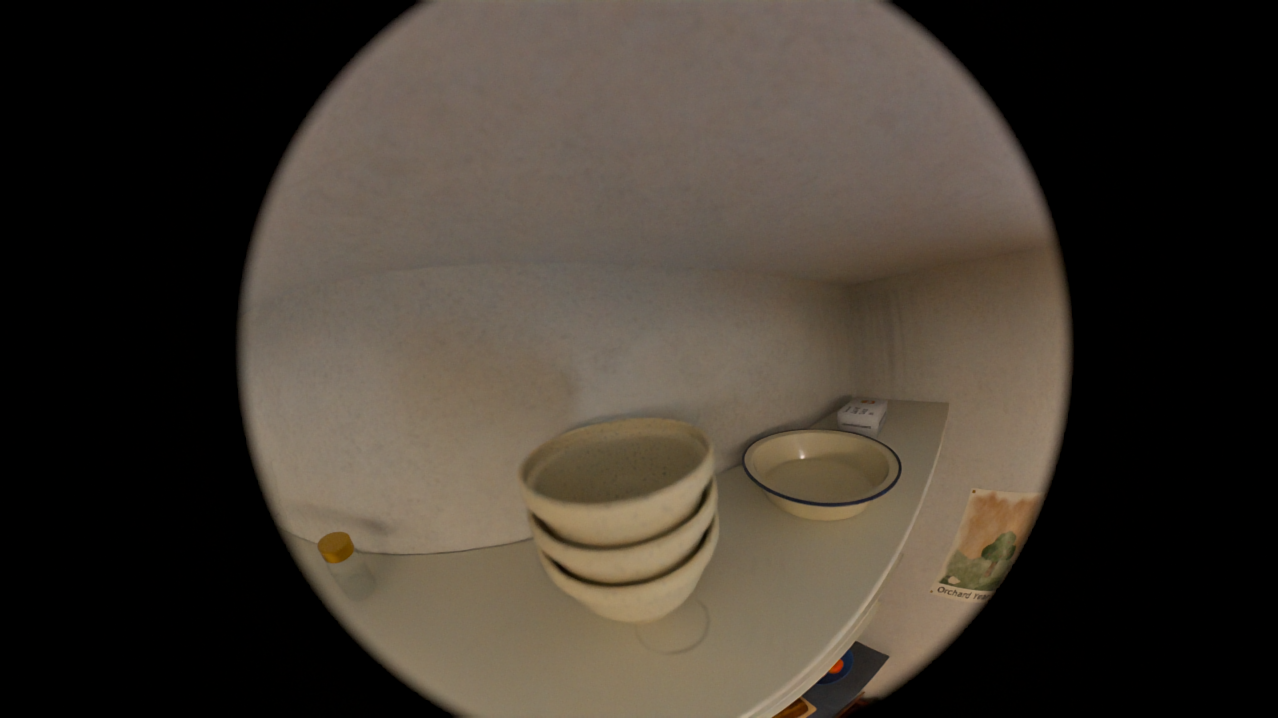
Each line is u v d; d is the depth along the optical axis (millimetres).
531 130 105
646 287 367
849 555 173
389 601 100
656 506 118
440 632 97
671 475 231
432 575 167
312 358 152
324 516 124
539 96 84
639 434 259
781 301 514
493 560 217
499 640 113
